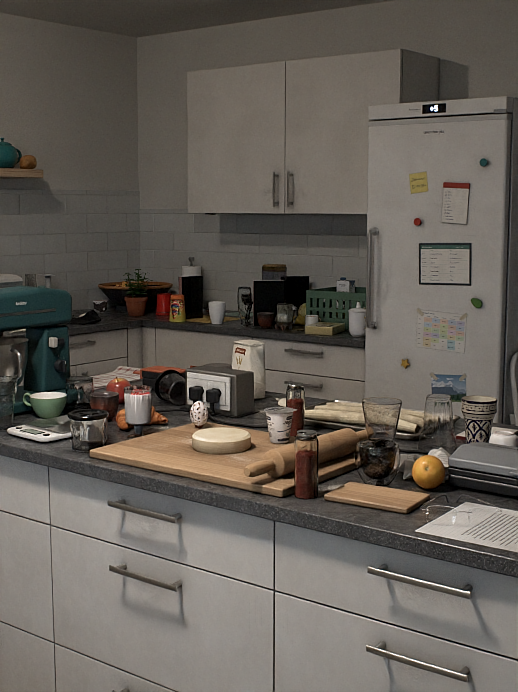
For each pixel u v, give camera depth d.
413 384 3.975
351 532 1.740
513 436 2.146
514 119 3.668
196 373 2.676
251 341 2.850
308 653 1.858
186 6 4.709
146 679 2.146
